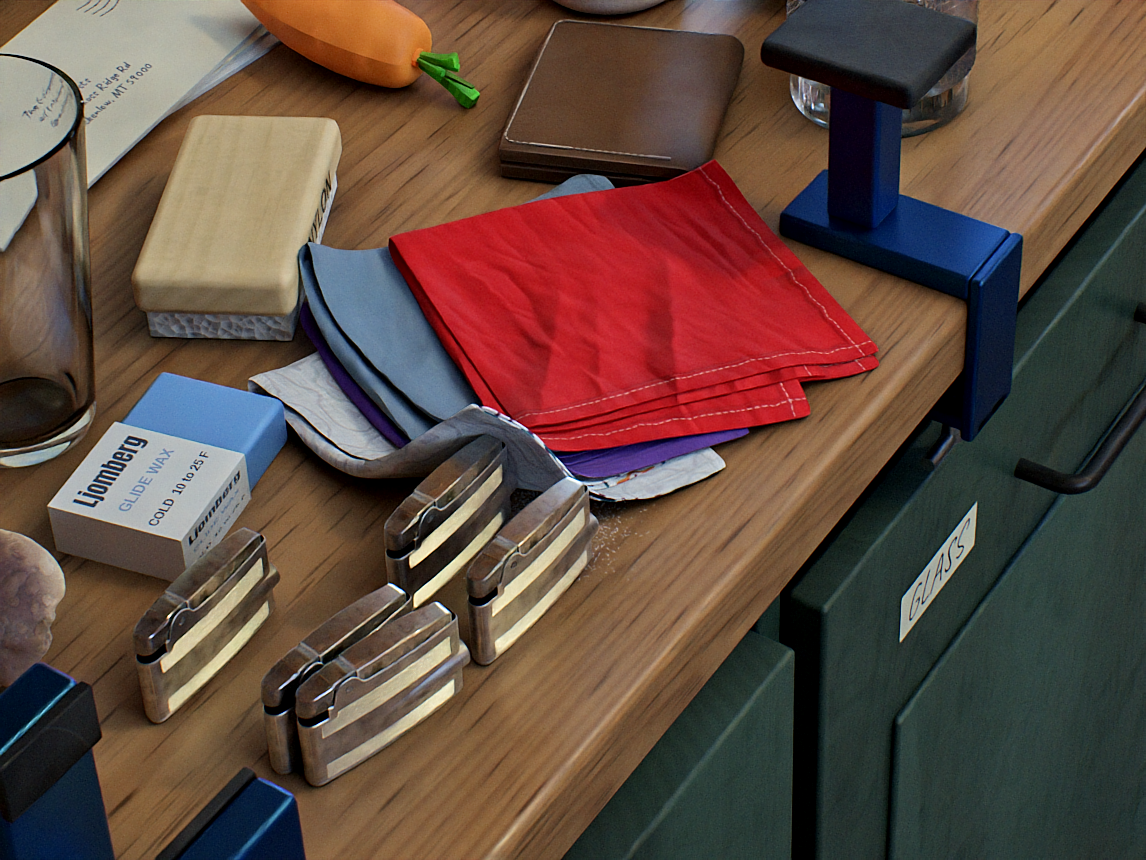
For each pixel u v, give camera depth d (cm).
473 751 88.2
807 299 107.0
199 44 124.3
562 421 98.7
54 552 97.1
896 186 109.4
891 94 102.0
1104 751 155.1
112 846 81.3
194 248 106.1
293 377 103.3
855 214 108.9
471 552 95.4
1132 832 168.3
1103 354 131.1
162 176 116.7
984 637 127.1
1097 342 129.6
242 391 100.8
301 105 120.8
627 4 124.7
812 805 115.5
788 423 101.2
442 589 94.6
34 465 101.1
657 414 100.0
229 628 91.2
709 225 111.3
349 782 87.4
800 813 116.3
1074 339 126.1
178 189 109.5
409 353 103.5
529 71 119.1
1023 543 129.2
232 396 100.6
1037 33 123.0
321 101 121.0
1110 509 139.7
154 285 105.0
